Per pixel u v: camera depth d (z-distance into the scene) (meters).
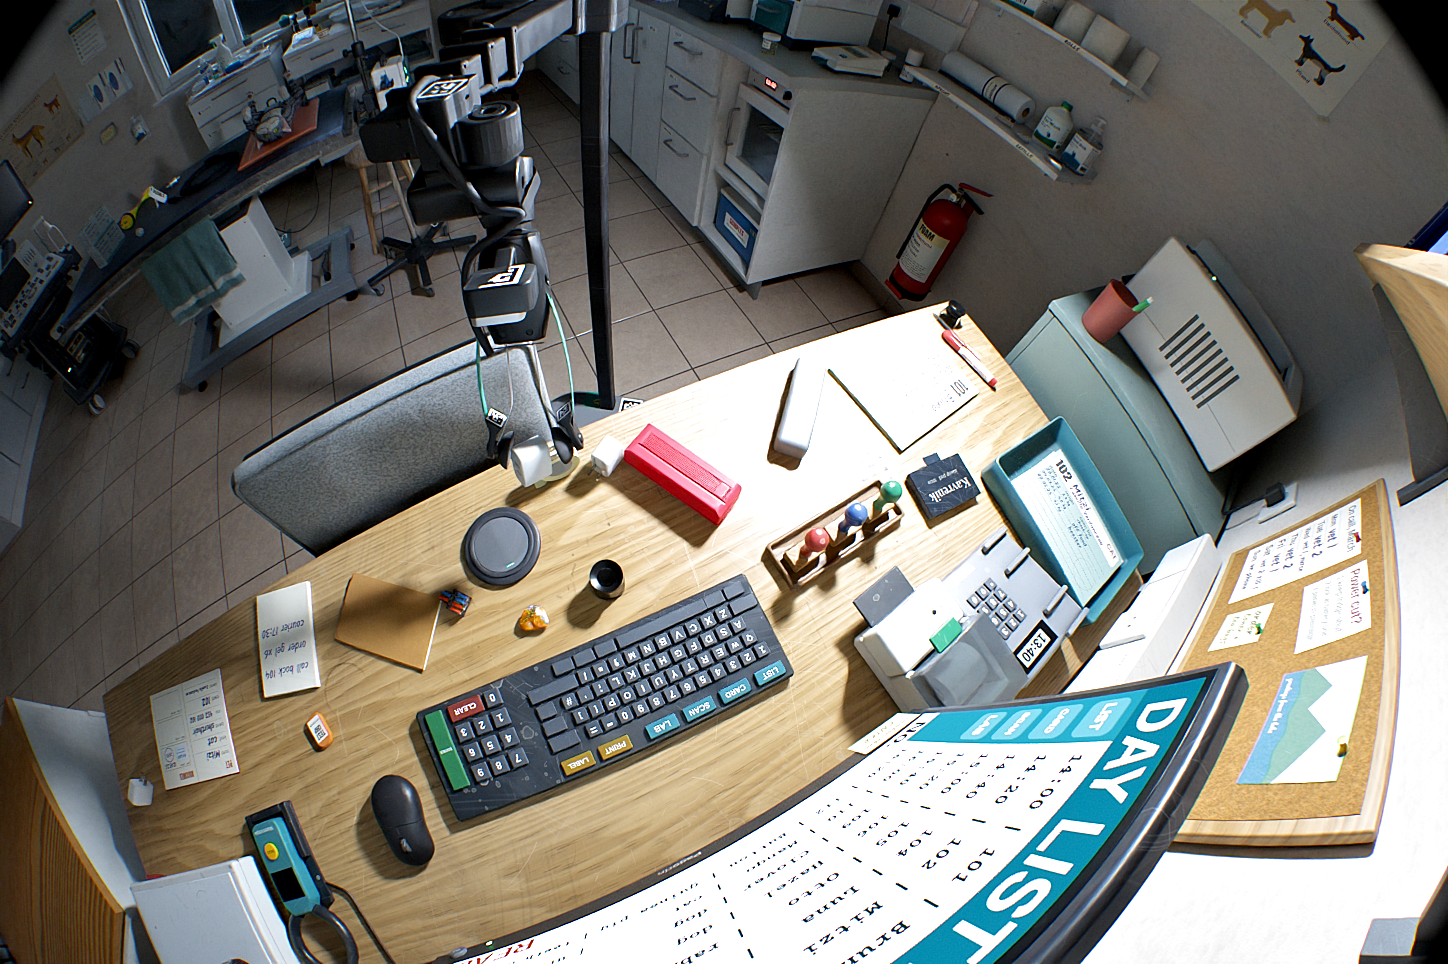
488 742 0.475
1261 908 0.105
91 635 0.858
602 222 0.767
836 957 0.143
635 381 1.567
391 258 1.664
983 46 0.871
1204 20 0.321
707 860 0.326
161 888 0.246
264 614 0.479
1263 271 0.565
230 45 0.964
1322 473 0.391
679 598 0.587
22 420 0.841
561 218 1.841
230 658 0.452
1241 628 0.345
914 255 1.417
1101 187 0.860
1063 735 0.203
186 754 0.379
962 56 0.900
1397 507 0.185
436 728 0.470
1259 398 0.474
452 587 0.549
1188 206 0.669
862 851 0.224
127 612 0.951
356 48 0.746
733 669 0.545
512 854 0.448
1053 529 0.682
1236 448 0.546
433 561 0.557
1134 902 0.201
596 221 0.764
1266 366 0.442
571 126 2.184
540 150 2.055
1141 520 0.701
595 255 0.839
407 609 0.525
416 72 0.251
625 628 0.549
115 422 1.172
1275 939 0.079
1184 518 0.611
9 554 0.738
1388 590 0.149
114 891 0.219
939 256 1.370
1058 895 0.106
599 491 0.621
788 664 0.560
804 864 0.245
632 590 0.582
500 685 0.504
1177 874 0.191
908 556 0.649
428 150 0.251
